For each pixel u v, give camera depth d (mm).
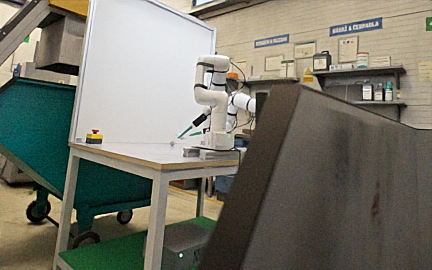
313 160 306
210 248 223
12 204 2933
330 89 3485
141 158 1123
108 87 1792
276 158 246
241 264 203
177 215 2999
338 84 3455
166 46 2156
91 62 1715
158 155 1276
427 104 2832
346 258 375
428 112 2817
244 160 264
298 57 3866
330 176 342
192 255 1448
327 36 3640
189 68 2330
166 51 2154
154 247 1004
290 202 264
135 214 2923
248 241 211
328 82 3539
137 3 1975
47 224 2473
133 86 1928
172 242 1482
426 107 2834
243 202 234
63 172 1825
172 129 2172
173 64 2202
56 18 2144
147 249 1020
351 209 398
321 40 3686
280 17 4168
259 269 222
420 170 912
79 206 1876
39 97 1737
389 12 3196
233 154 1377
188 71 2320
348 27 3476
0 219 2503
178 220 2844
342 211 370
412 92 2932
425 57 2904
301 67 3818
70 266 1381
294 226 268
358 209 423
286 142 262
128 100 1896
